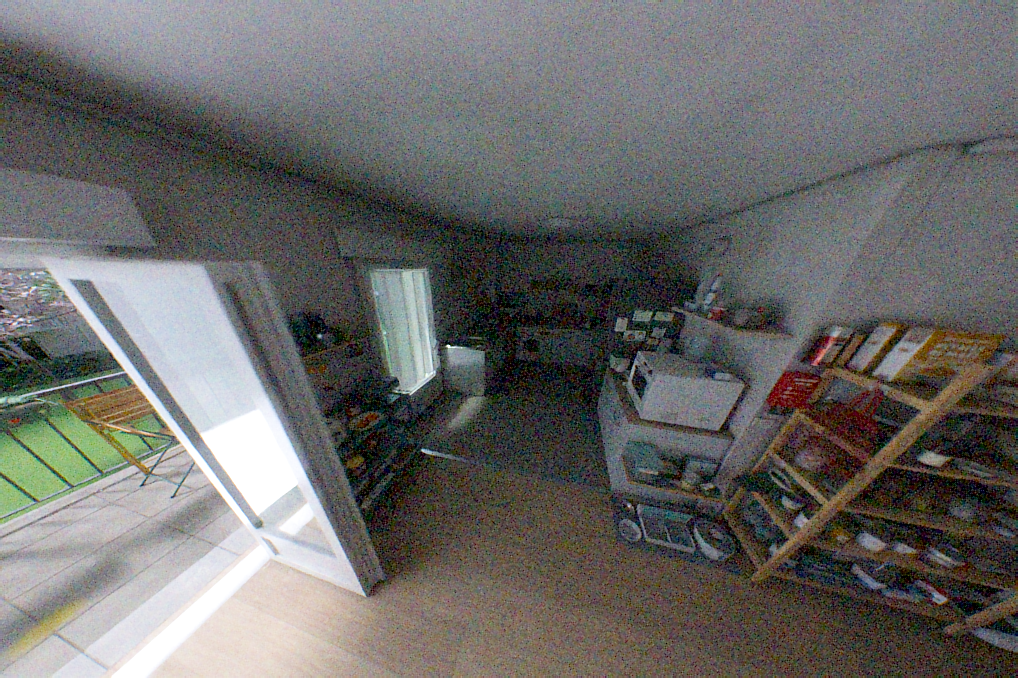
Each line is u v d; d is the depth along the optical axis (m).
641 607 1.147
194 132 0.804
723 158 0.879
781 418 1.217
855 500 0.991
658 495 1.654
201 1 0.392
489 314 3.535
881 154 0.818
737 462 1.380
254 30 0.439
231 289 0.527
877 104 0.581
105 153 0.700
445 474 1.842
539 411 2.681
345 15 0.407
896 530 1.072
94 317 0.671
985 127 0.657
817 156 0.844
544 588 1.205
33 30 0.452
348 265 1.516
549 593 1.187
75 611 1.081
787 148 0.796
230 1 0.391
